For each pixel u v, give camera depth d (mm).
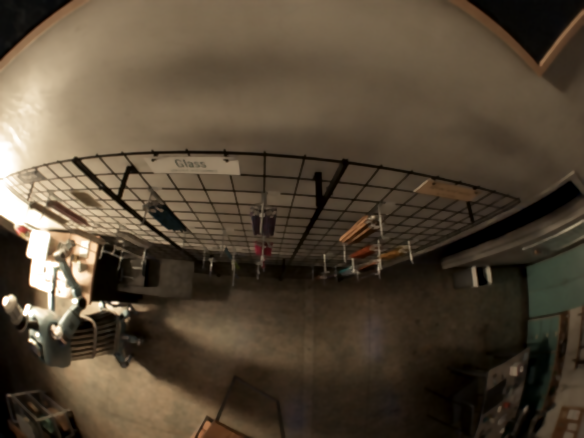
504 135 414
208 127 489
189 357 1880
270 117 468
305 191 796
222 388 1829
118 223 768
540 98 245
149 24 219
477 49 230
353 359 2065
